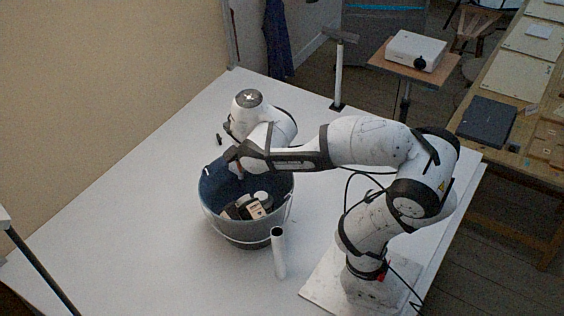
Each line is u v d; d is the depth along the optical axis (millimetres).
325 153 1029
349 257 1424
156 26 1897
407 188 947
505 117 2279
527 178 3006
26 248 1130
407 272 1563
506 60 2635
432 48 2236
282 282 1571
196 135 2090
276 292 1546
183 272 1613
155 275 1609
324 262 1602
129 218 1784
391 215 1144
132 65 1866
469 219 2629
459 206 1762
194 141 2064
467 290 2490
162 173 1939
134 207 1820
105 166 1946
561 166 2051
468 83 3071
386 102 3586
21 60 1467
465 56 3957
